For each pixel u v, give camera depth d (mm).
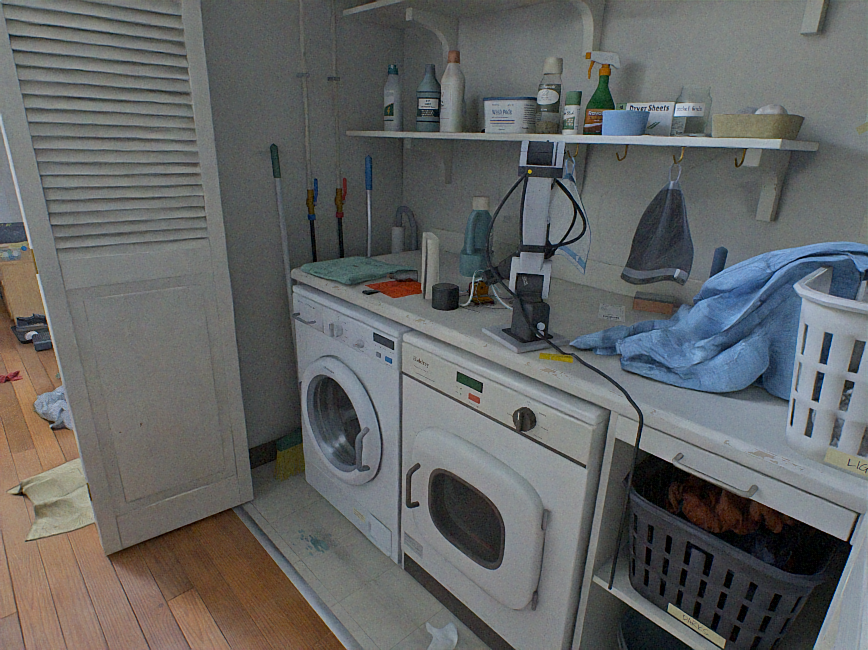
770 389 1004
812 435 786
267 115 1850
